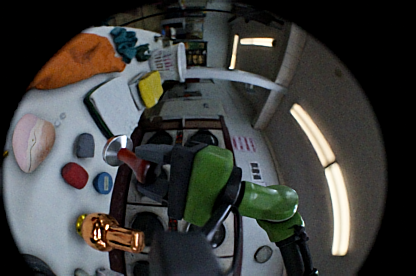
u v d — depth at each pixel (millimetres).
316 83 462
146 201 1686
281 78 964
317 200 938
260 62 1479
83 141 226
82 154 229
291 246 71
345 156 451
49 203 119
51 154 129
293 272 53
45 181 112
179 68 570
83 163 270
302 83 722
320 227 768
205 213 114
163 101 2923
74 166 201
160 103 2873
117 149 138
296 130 1296
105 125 328
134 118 525
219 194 100
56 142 140
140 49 288
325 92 408
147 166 124
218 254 1346
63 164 181
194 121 2423
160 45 530
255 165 1939
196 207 114
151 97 553
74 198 224
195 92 3083
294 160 1469
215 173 91
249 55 1708
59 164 164
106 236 213
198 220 122
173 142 2099
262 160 1993
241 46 1737
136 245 219
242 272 1198
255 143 2167
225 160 87
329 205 701
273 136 2020
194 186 103
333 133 574
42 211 87
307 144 1113
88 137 242
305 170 1218
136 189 1729
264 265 1206
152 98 566
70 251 139
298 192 1370
